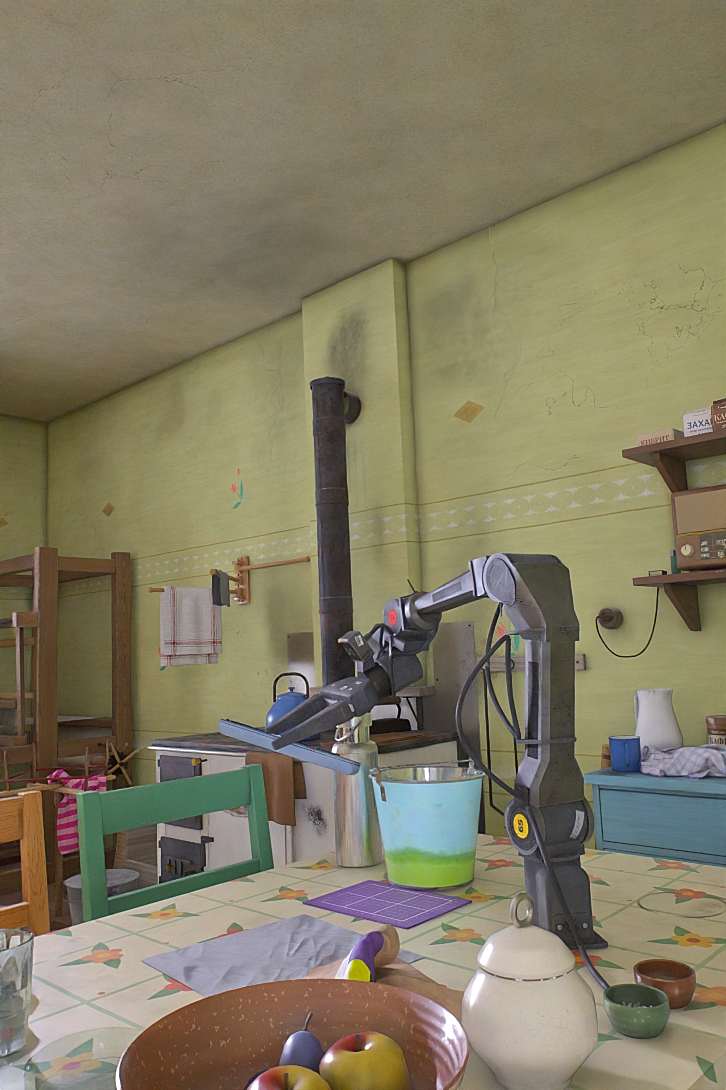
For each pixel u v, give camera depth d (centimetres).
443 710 297.9
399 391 311.6
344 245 307.1
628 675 252.4
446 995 75.4
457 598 111.8
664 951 89.3
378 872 126.1
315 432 313.9
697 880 114.9
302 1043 58.5
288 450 362.9
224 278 329.7
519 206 285.0
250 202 275.3
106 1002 82.1
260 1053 64.0
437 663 301.0
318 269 325.4
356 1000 65.8
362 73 216.2
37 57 205.6
